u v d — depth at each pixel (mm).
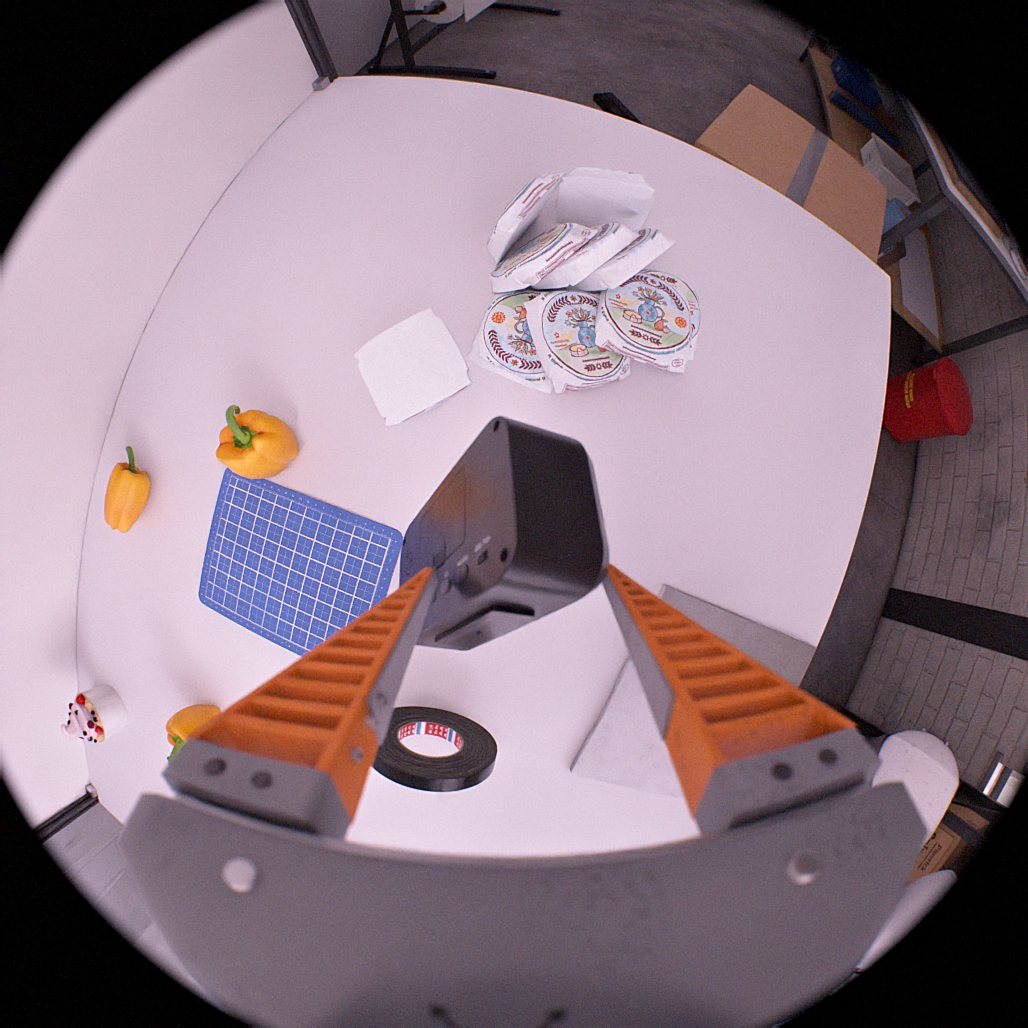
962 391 927
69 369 386
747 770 61
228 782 56
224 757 62
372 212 521
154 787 539
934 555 1140
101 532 530
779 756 62
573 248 419
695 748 73
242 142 467
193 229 507
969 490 994
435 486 528
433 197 520
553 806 536
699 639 116
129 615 532
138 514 497
